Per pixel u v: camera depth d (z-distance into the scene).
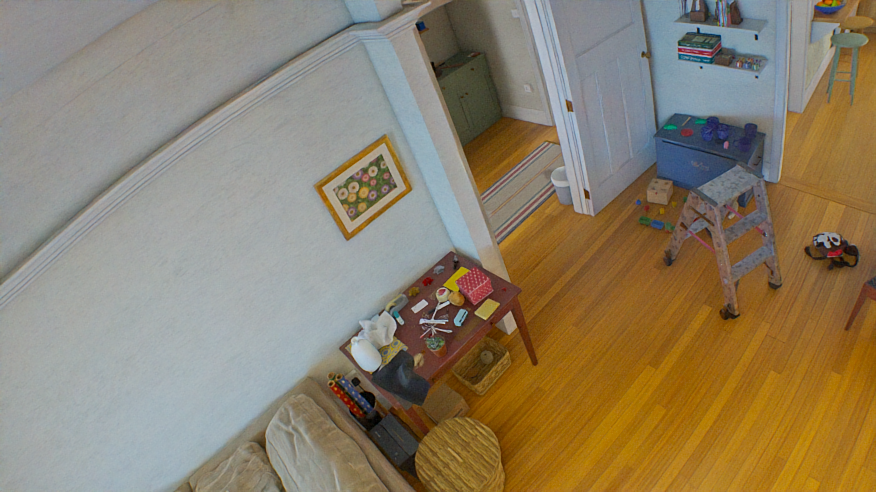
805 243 2.749
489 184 4.572
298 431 2.080
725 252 2.410
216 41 1.682
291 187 2.125
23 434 1.607
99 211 1.580
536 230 3.847
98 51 1.381
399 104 2.232
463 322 2.426
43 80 1.268
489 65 5.124
